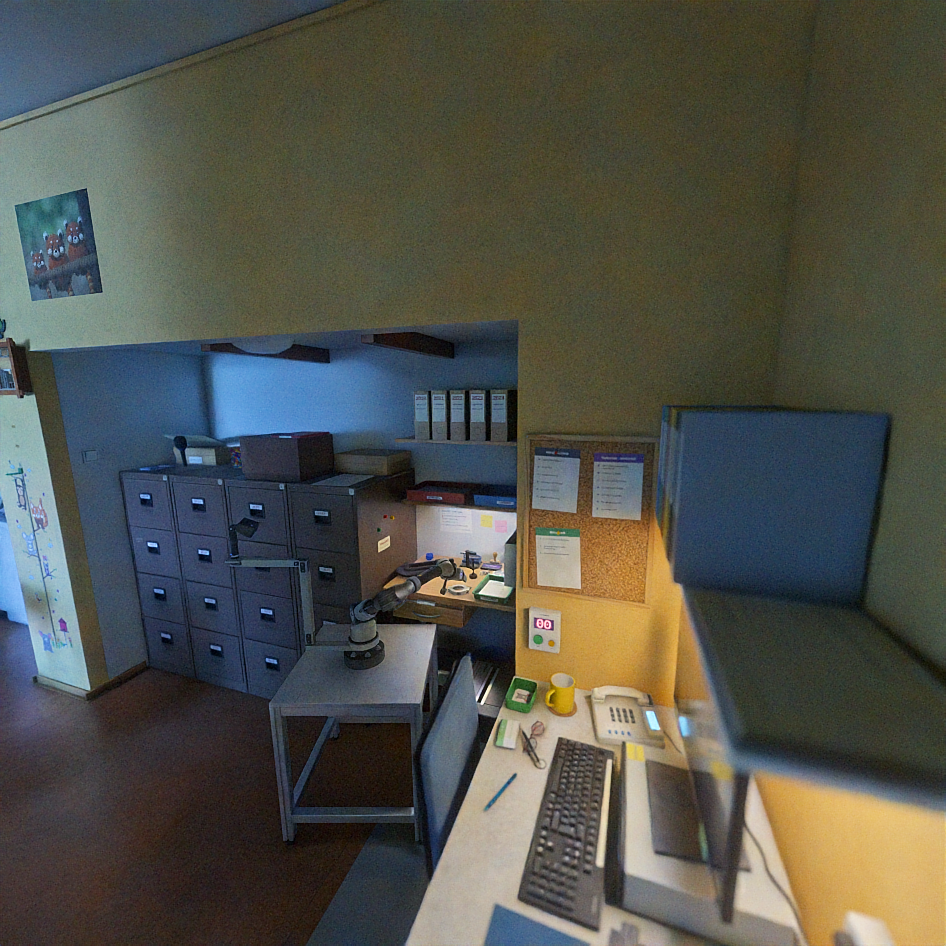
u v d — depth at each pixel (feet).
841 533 2.269
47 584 8.173
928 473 1.876
